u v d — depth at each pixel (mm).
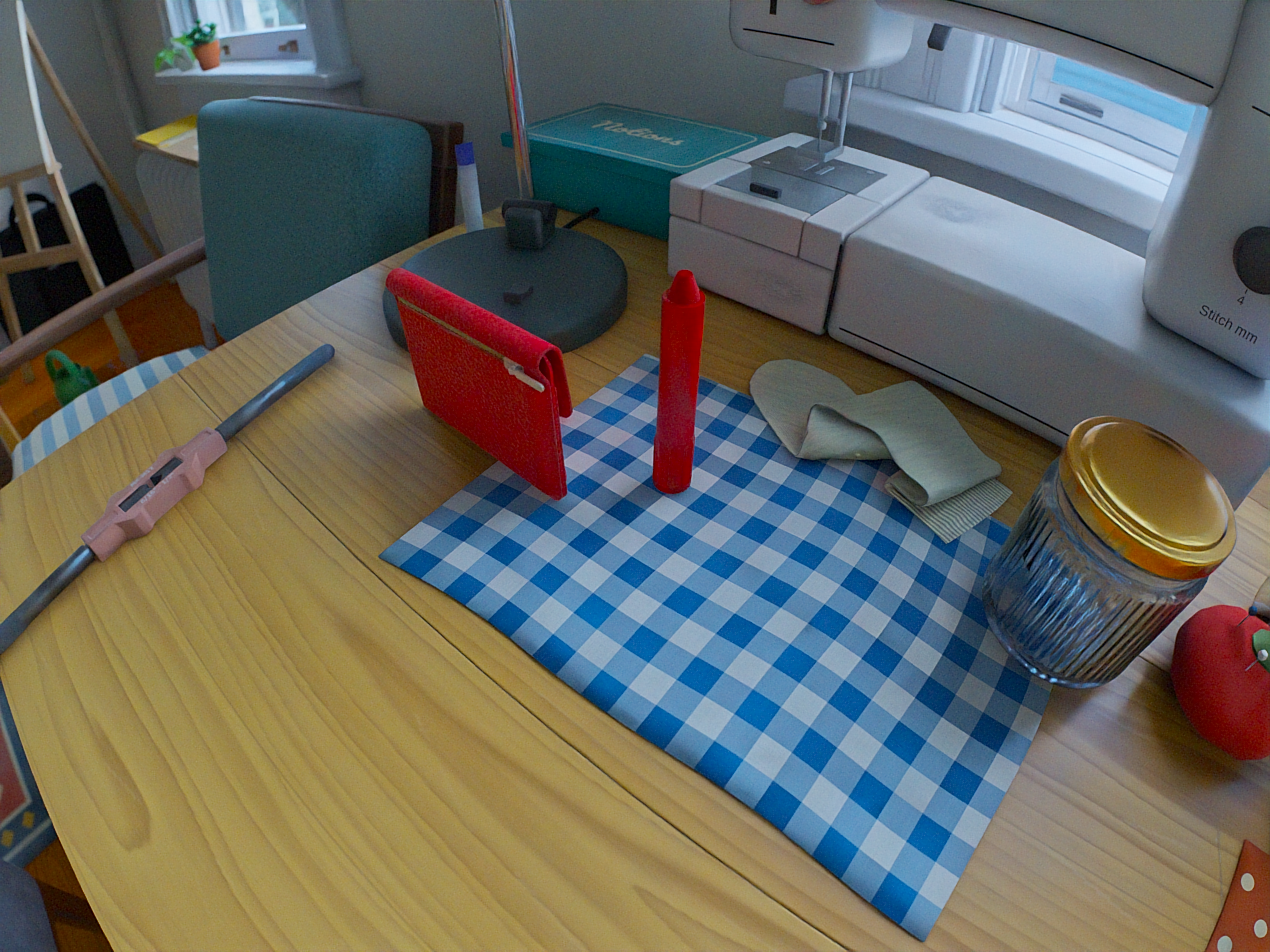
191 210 1176
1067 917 166
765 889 185
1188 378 249
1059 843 184
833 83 484
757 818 201
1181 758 198
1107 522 176
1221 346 252
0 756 873
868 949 169
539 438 269
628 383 360
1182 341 273
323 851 192
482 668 243
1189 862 169
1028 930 165
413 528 289
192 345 1787
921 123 434
